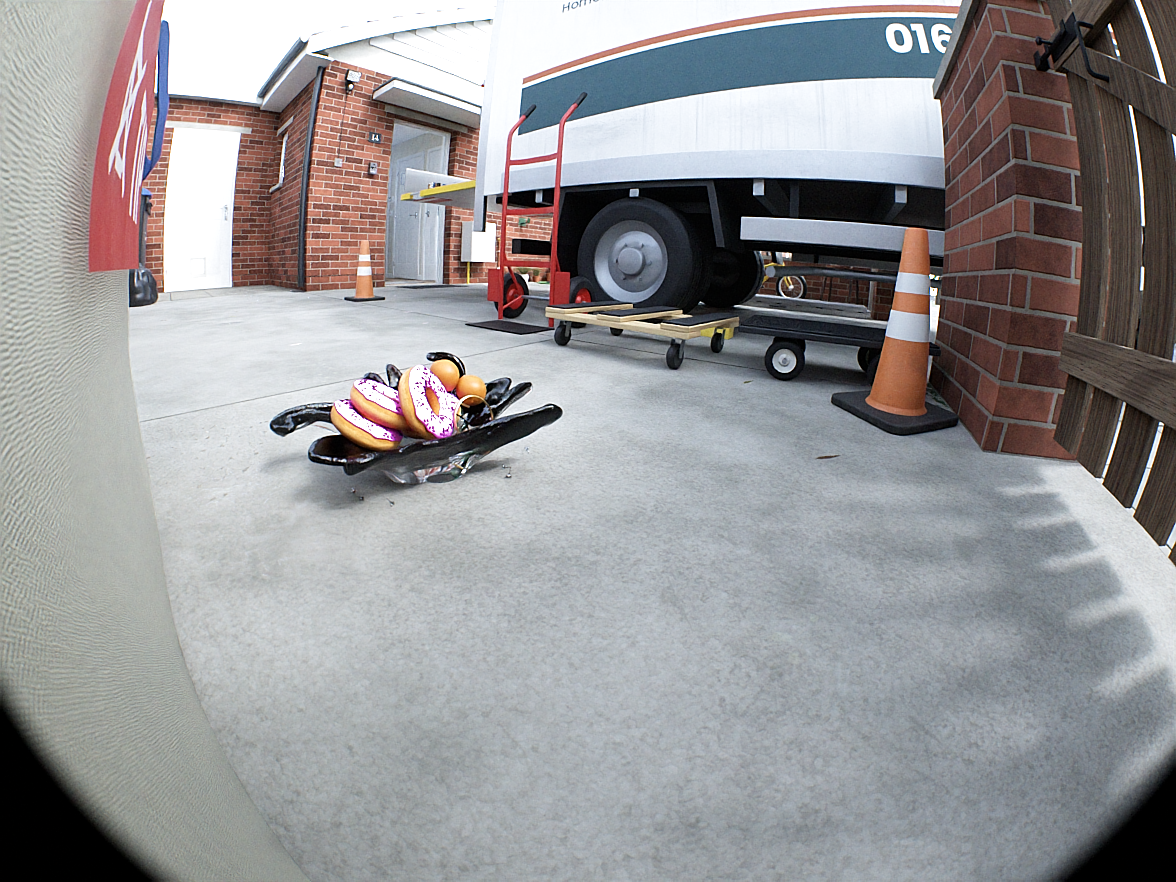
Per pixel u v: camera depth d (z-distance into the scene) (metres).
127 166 0.137
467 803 0.135
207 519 0.328
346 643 0.243
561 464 0.632
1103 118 0.308
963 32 0.652
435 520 0.450
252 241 4.120
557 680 0.251
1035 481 0.470
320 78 3.156
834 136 1.459
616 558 0.414
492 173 2.450
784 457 0.673
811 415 0.887
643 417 0.860
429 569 0.362
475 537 0.429
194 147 3.154
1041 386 0.546
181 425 0.527
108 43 0.061
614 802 0.148
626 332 1.963
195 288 3.507
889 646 0.252
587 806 0.144
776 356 1.194
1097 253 0.392
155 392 0.632
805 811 0.123
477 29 4.675
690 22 1.695
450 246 5.057
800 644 0.278
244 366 0.949
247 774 0.090
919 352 0.804
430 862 0.085
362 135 3.728
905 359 0.817
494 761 0.171
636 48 1.859
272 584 0.277
